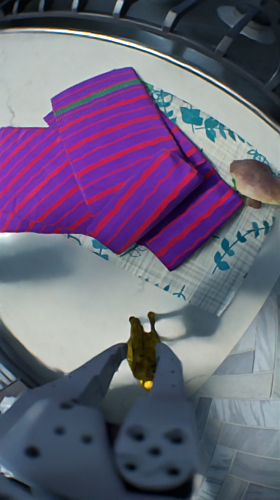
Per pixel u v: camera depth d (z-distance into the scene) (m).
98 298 0.168
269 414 0.096
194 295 0.173
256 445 0.082
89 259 0.163
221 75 0.136
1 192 0.142
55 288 0.164
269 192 0.119
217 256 0.169
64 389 0.061
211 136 0.152
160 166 0.136
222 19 0.118
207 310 0.176
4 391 0.141
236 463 0.081
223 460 0.092
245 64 0.134
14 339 0.169
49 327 0.169
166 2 0.110
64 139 0.137
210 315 0.179
